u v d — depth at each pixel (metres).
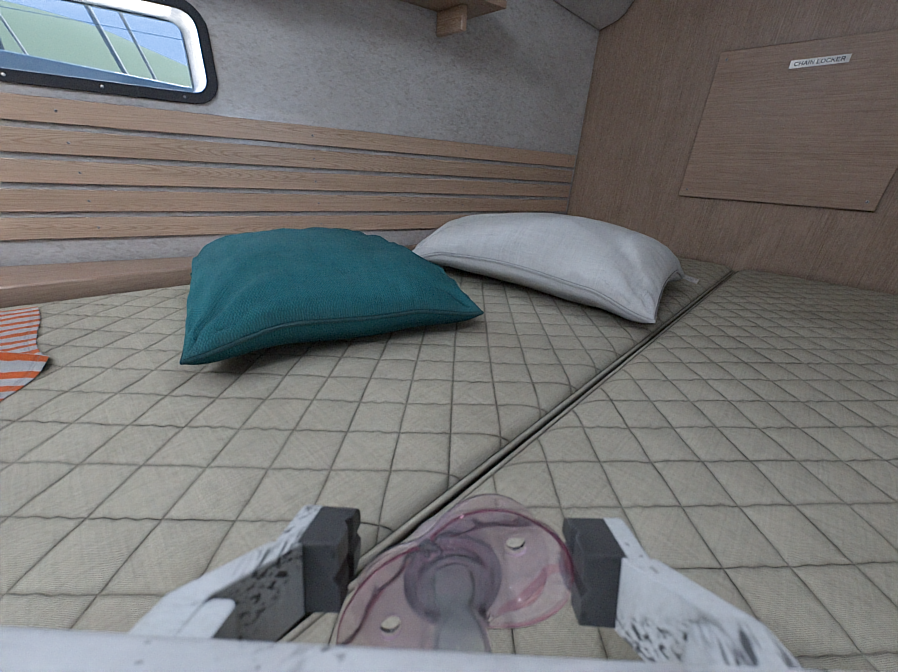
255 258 0.445
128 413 0.340
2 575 0.206
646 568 0.076
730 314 0.709
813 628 0.204
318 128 0.953
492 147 1.235
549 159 1.378
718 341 0.581
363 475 0.290
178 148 0.827
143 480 0.271
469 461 0.319
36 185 0.742
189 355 0.370
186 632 0.058
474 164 1.225
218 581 0.068
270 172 0.936
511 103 1.215
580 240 0.674
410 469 0.300
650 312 0.590
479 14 0.989
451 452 0.321
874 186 0.940
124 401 0.354
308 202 1.010
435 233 0.842
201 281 0.421
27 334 0.464
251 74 0.847
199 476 0.281
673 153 1.228
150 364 0.420
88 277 0.620
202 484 0.272
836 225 1.013
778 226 1.097
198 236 0.917
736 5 1.029
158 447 0.304
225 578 0.069
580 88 1.333
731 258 1.198
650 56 1.198
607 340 0.567
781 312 0.737
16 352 0.421
